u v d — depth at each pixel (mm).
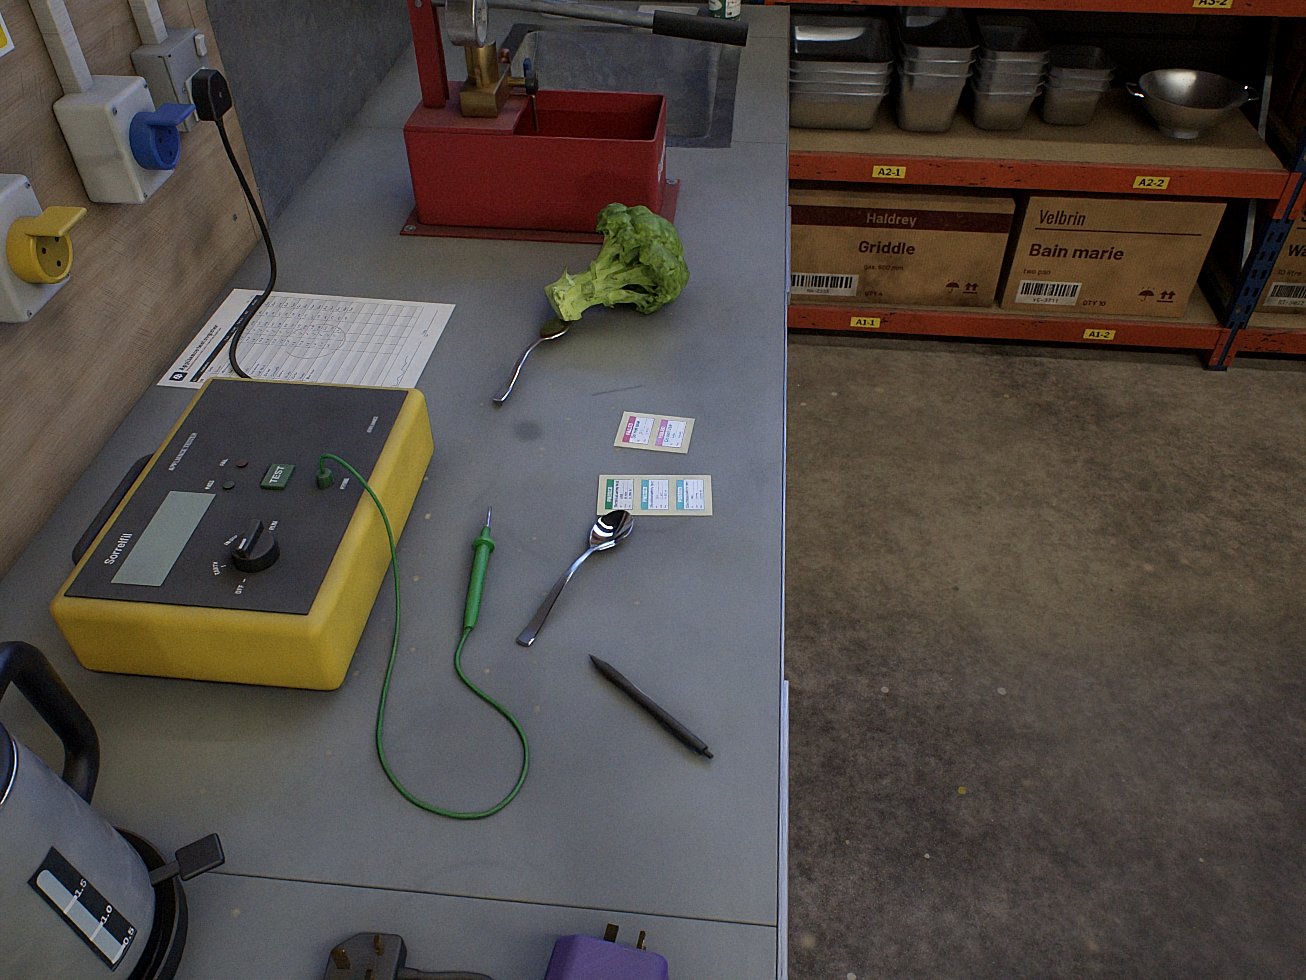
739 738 844
